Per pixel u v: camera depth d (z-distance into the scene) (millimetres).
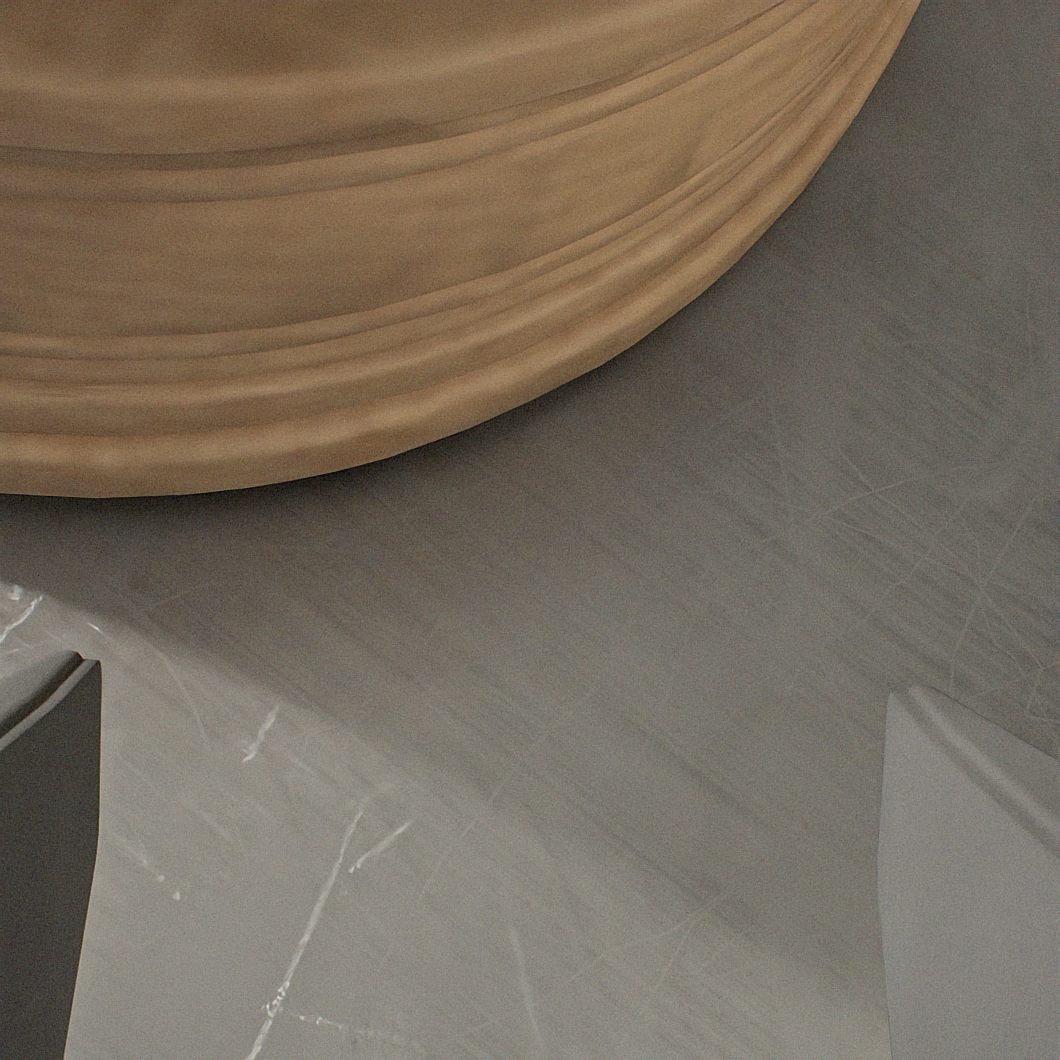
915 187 241
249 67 145
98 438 201
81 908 134
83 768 132
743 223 218
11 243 166
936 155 243
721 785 218
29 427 198
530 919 211
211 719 212
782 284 235
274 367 194
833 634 225
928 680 225
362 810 212
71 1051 201
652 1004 211
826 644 224
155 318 180
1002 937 109
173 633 213
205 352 188
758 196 220
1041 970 103
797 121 212
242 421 201
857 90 225
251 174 159
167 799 209
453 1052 207
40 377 191
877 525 229
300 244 171
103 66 143
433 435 215
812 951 215
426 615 218
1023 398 236
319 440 205
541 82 155
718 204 209
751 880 216
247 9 146
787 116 207
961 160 243
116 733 210
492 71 150
